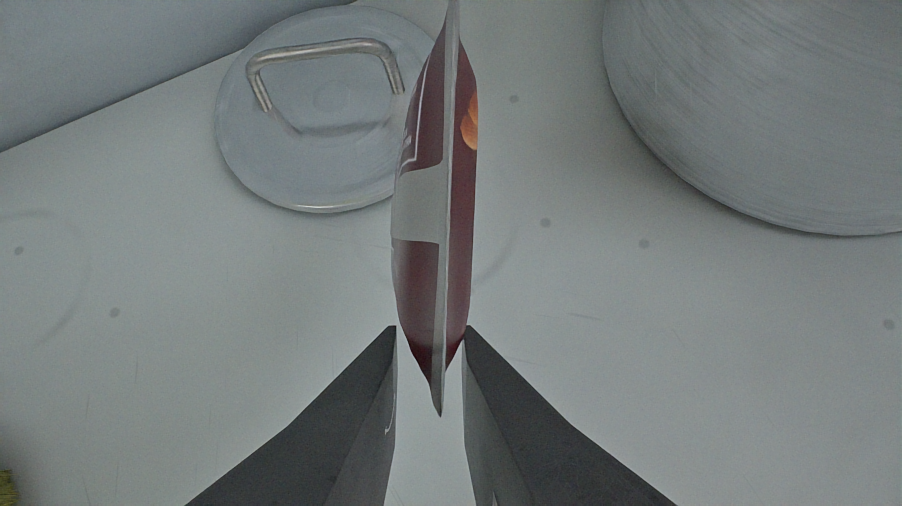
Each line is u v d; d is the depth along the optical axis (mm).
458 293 106
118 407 310
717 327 303
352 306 320
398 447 294
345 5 375
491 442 95
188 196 350
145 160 361
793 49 224
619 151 341
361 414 92
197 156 359
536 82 361
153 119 370
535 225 329
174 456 299
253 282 329
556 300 314
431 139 102
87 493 296
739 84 253
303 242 335
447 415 297
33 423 310
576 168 339
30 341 326
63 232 347
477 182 340
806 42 219
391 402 111
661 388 295
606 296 313
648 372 298
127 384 314
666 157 324
